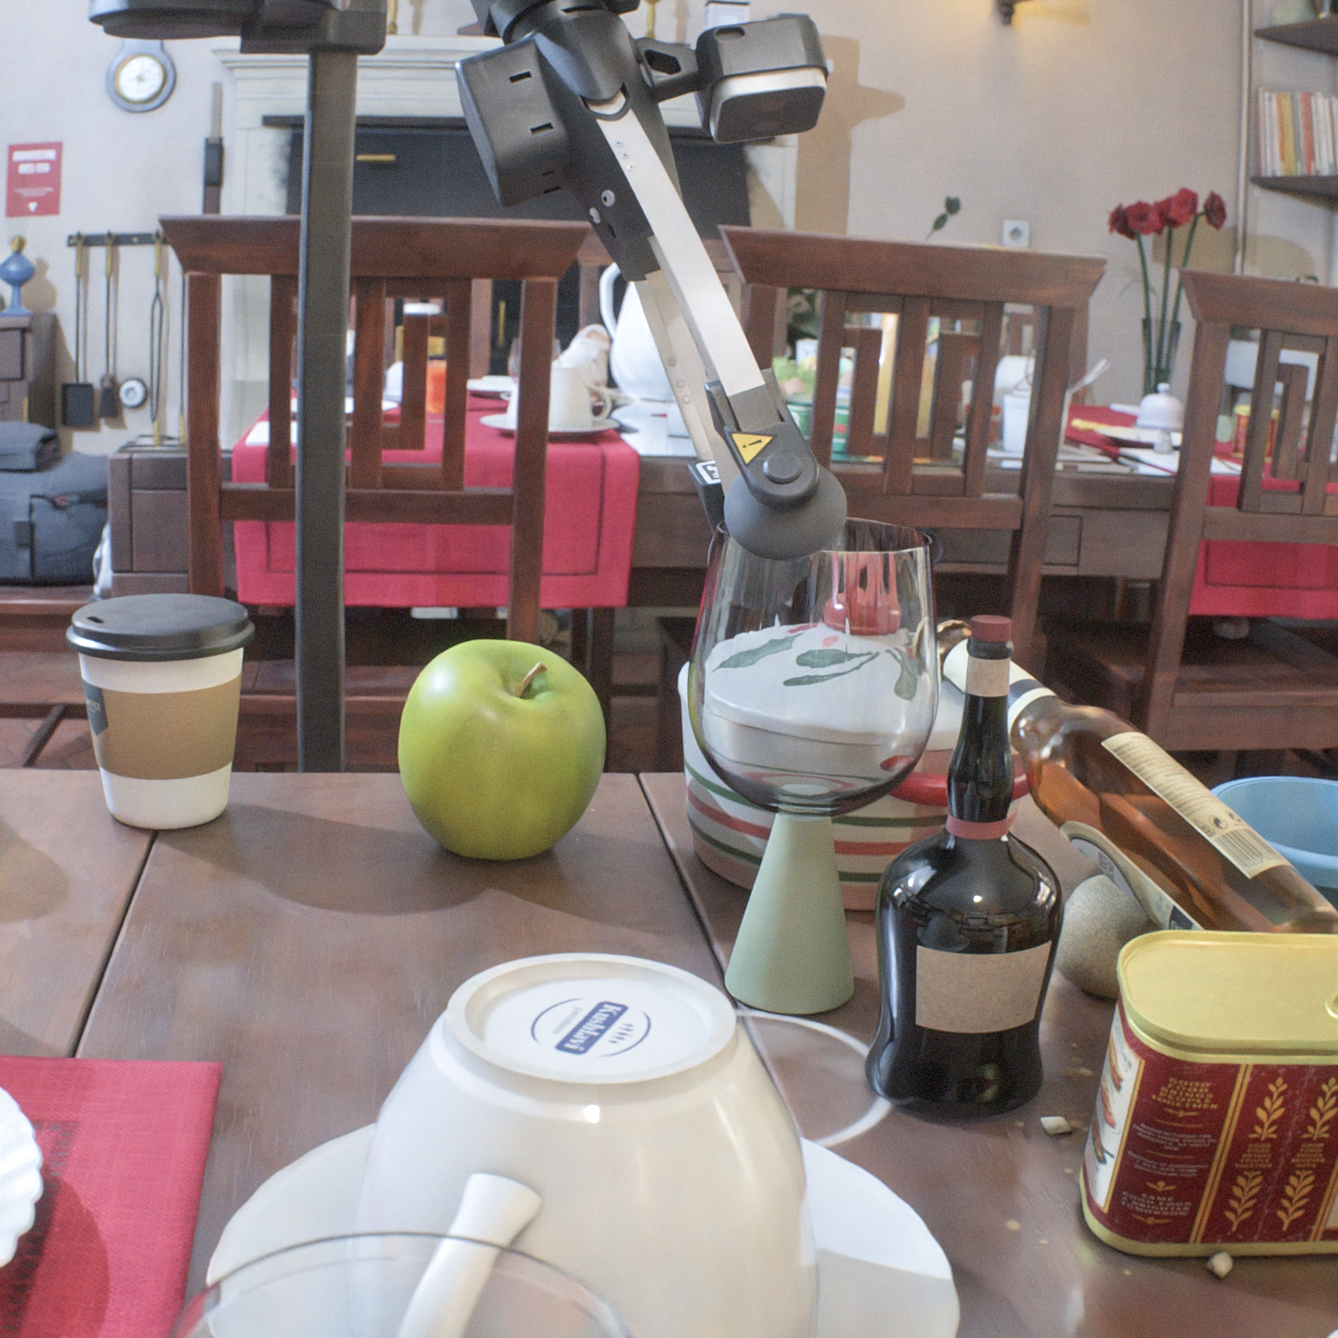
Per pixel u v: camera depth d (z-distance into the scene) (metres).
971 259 1.876
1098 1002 0.594
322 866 0.698
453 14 4.050
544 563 2.073
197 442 1.807
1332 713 2.199
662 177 0.536
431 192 3.828
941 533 2.156
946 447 1.983
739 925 0.659
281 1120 0.487
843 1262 0.405
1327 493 2.091
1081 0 4.280
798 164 4.297
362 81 3.864
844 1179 0.434
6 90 3.906
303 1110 0.494
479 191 3.850
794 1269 0.353
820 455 1.961
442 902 0.668
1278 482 2.210
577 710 0.692
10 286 3.885
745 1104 0.349
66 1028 0.532
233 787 0.792
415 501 1.876
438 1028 0.364
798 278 1.861
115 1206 0.423
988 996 0.492
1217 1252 0.420
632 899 0.681
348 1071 0.522
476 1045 0.345
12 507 2.421
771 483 0.501
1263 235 4.515
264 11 1.037
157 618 0.711
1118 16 4.307
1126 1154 0.418
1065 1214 0.450
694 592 2.913
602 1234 0.324
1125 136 4.406
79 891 0.651
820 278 1.862
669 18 4.138
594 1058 0.349
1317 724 2.201
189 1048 0.528
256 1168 0.458
